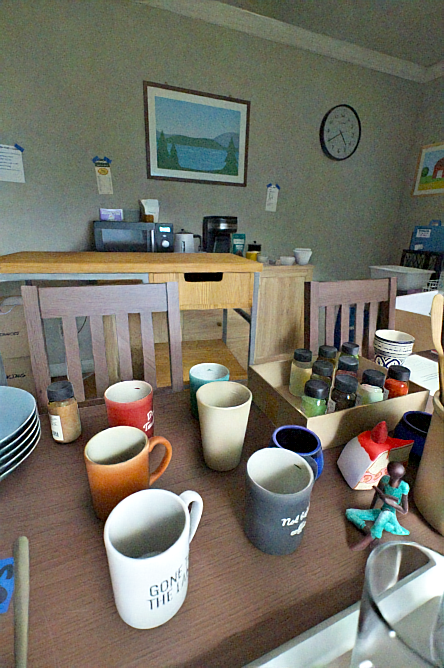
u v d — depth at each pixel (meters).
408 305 1.617
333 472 0.511
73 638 0.297
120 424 0.524
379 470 0.473
